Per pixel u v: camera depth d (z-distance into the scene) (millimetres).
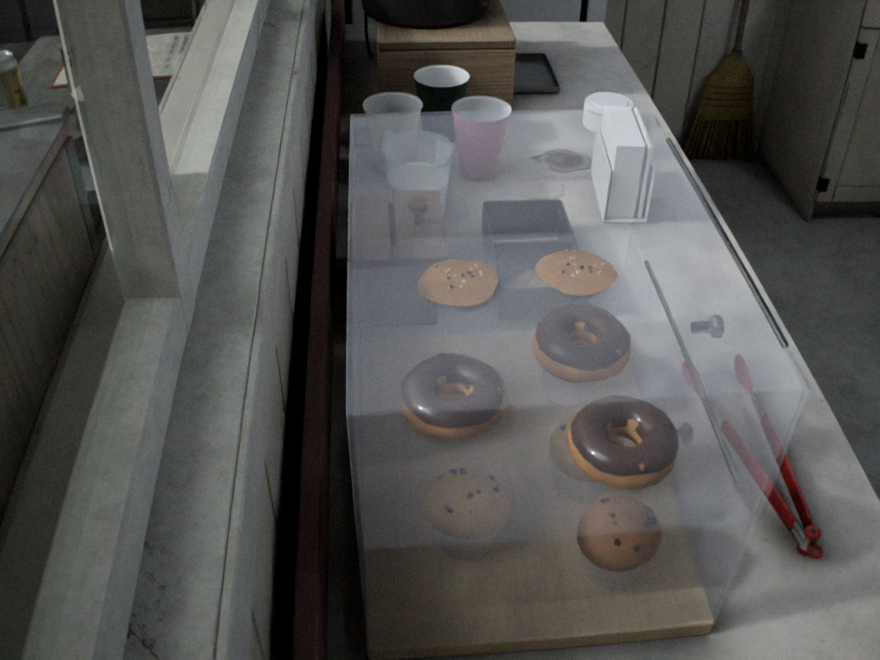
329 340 972
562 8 2091
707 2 2917
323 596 727
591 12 2102
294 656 640
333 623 751
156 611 478
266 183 839
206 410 603
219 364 639
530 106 1541
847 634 738
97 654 413
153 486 540
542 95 1577
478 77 1468
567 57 1719
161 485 550
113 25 504
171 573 498
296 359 998
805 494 866
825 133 2739
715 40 3008
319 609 681
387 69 1447
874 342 2430
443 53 1436
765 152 3209
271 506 729
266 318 691
